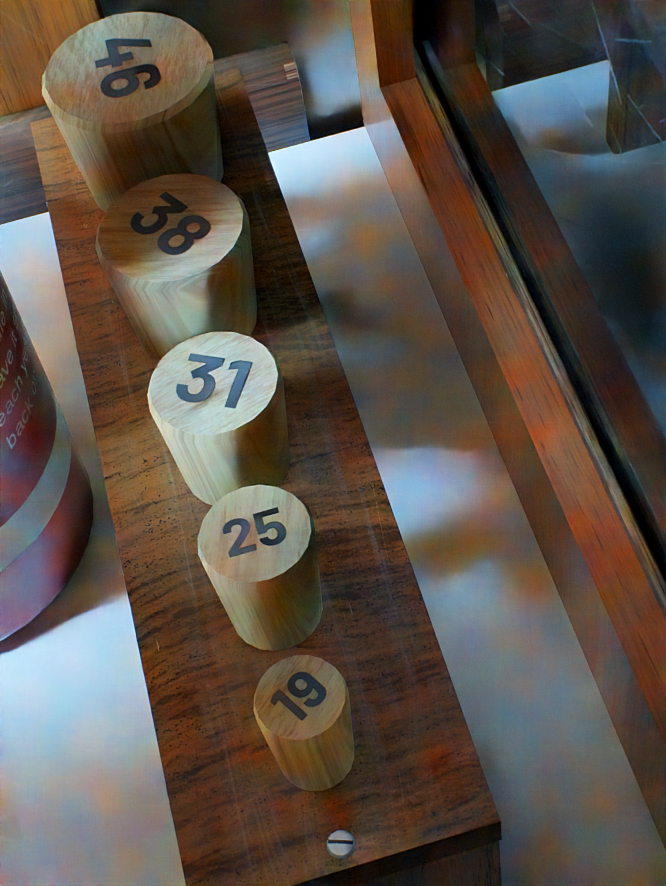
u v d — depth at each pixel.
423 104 0.455
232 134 0.420
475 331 0.413
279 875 0.291
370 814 0.296
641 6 0.485
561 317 0.403
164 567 0.336
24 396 0.365
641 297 0.413
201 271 0.342
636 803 0.363
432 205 0.429
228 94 0.430
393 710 0.309
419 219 0.456
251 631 0.314
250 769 0.305
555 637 0.392
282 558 0.296
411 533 0.417
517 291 0.402
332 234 0.489
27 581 0.394
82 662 0.404
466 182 0.429
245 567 0.296
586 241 0.428
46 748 0.390
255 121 0.422
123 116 0.370
